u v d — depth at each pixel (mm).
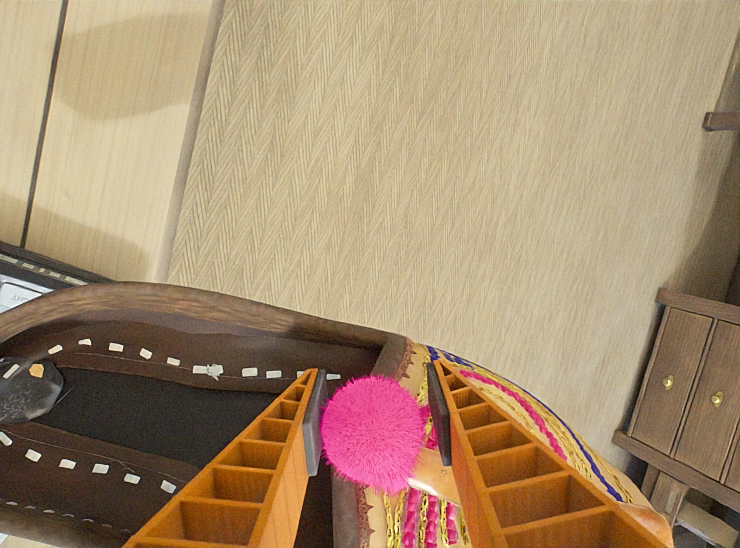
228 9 1149
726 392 2087
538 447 88
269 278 1344
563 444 154
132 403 178
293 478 94
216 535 79
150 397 179
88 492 157
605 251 2106
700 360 2198
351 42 1322
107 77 392
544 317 1985
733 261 2752
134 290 170
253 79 1212
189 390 180
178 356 185
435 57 1467
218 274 1269
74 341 189
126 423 173
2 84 359
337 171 1381
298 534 153
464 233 1671
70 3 370
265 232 1311
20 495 151
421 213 1561
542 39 1671
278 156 1285
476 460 85
